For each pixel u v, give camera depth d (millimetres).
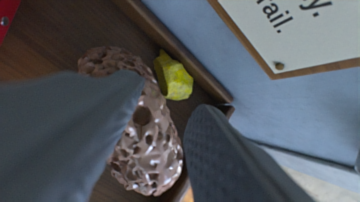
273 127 227
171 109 218
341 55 90
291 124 194
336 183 233
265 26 103
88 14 181
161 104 100
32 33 159
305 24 88
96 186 178
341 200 800
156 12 176
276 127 222
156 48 212
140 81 56
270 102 183
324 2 76
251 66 155
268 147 289
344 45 85
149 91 94
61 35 169
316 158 223
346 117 135
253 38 116
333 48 89
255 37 114
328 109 140
